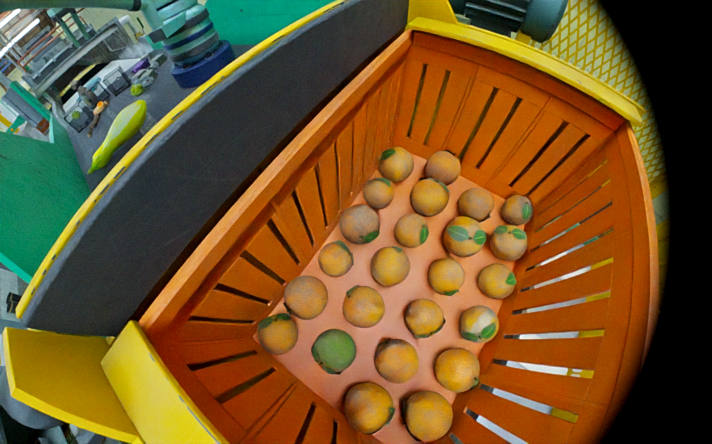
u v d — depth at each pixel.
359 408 0.265
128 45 1.044
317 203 0.331
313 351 0.335
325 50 0.182
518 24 0.243
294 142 0.213
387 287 0.401
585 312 0.137
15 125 3.889
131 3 0.249
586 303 0.141
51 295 0.096
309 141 0.219
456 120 0.366
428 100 0.377
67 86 2.013
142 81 0.586
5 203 0.149
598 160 0.184
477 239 0.329
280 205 0.248
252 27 0.494
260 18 0.455
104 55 1.446
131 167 0.113
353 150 0.345
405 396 0.308
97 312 0.129
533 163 0.303
